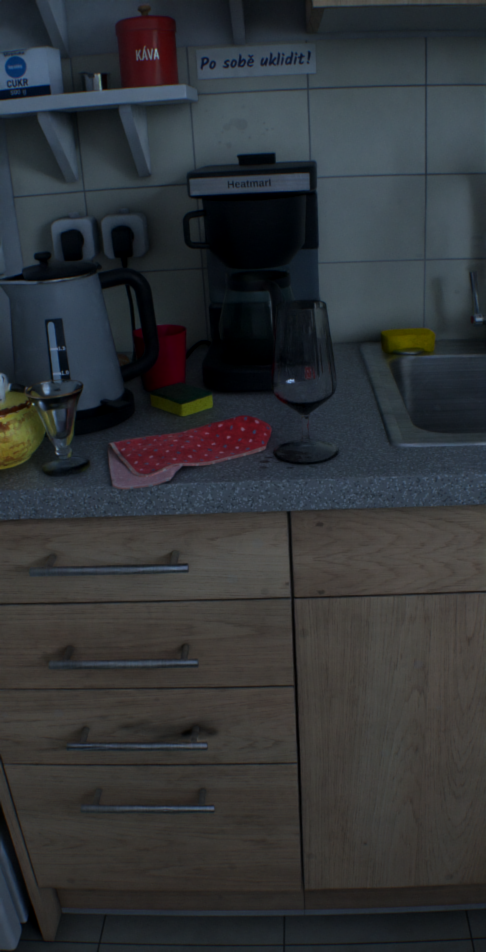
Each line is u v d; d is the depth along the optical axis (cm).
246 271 128.8
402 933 137.2
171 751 117.7
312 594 105.7
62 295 106.3
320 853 126.1
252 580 105.1
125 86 121.3
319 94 132.4
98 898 142.0
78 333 108.6
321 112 133.7
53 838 126.5
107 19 128.2
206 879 129.5
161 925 141.2
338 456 100.4
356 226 141.6
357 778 119.0
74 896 142.1
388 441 104.2
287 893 139.8
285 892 139.7
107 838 126.0
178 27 128.7
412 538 101.9
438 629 107.5
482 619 106.7
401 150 135.9
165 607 107.2
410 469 95.8
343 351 144.7
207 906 141.9
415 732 115.1
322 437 106.6
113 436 110.9
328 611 106.8
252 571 104.5
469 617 106.6
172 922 141.7
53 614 108.2
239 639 109.0
